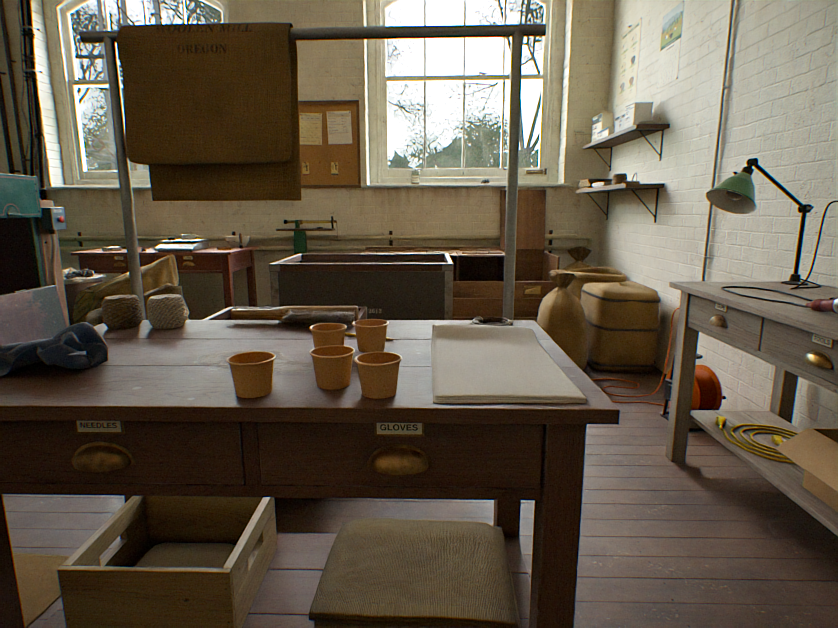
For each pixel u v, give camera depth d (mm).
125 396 815
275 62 1232
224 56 1231
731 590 1510
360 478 832
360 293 2856
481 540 1230
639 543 1724
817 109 2130
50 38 4817
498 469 822
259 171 1333
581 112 4619
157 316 1265
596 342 3500
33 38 4586
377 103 4836
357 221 4863
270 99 1237
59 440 835
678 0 3311
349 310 1324
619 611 1433
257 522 1174
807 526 1811
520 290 4298
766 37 2451
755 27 2533
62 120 4957
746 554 1667
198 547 1238
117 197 4885
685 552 1678
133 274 1373
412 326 1294
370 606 1028
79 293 3623
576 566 843
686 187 3207
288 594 1170
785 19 2321
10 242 3117
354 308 1325
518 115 1269
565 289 3495
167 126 1253
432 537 1243
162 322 1269
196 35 1233
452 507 1938
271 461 831
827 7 2077
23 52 4659
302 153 4746
